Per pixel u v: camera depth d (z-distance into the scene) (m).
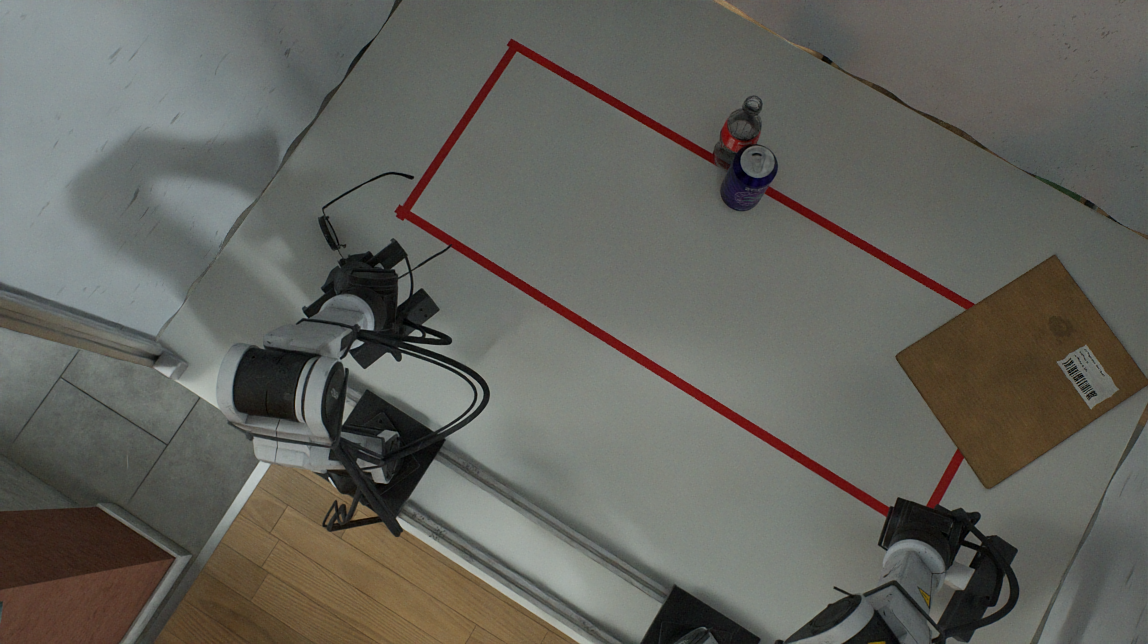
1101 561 1.072
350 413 1.139
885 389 1.170
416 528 1.116
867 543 1.131
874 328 1.186
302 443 0.743
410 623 1.812
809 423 1.161
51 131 0.819
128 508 1.859
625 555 1.128
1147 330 1.185
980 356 1.174
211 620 1.814
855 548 1.130
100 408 1.901
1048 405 1.161
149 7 0.848
